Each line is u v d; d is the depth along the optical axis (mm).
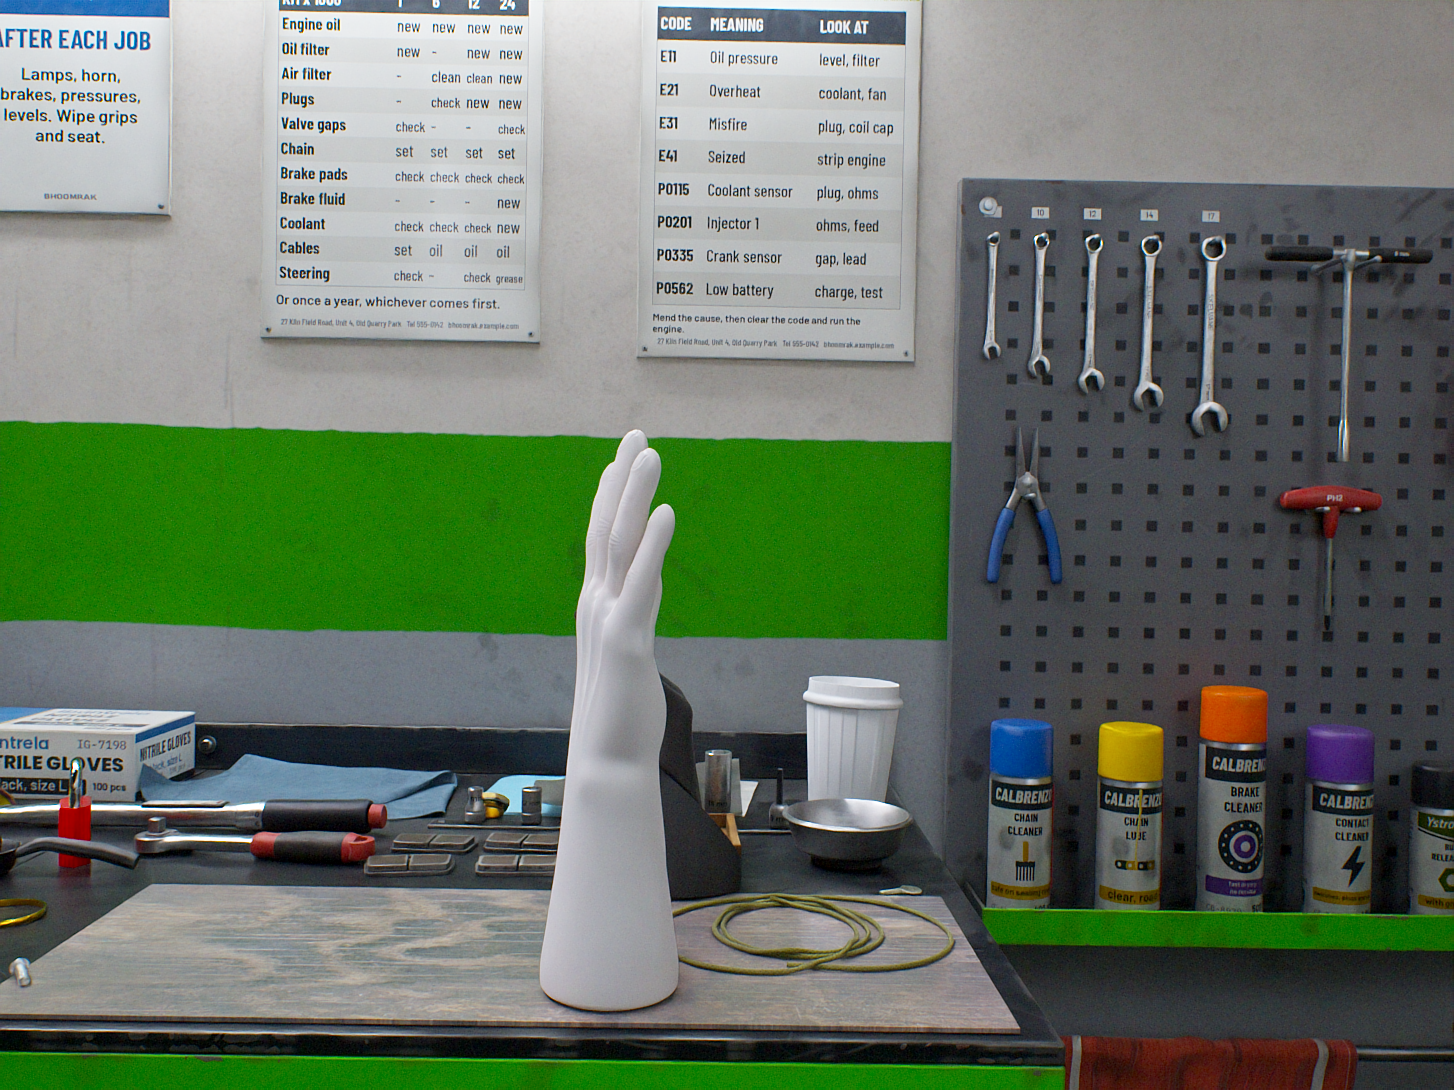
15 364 1332
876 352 1335
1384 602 1327
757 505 1342
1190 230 1318
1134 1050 1270
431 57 1324
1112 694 1327
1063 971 1355
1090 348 1312
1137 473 1322
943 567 1345
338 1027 674
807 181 1330
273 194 1326
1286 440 1323
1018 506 1322
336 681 1342
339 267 1328
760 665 1345
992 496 1322
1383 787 1332
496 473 1338
